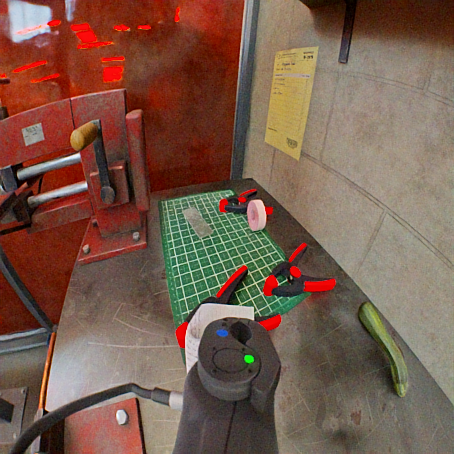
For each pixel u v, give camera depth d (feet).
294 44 1.386
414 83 0.602
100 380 0.543
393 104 0.765
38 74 19.053
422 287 0.736
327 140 1.338
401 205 0.848
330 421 0.557
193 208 1.695
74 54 21.324
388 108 0.804
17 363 1.639
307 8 1.116
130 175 1.079
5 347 1.644
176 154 2.846
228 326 0.486
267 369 0.301
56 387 0.427
